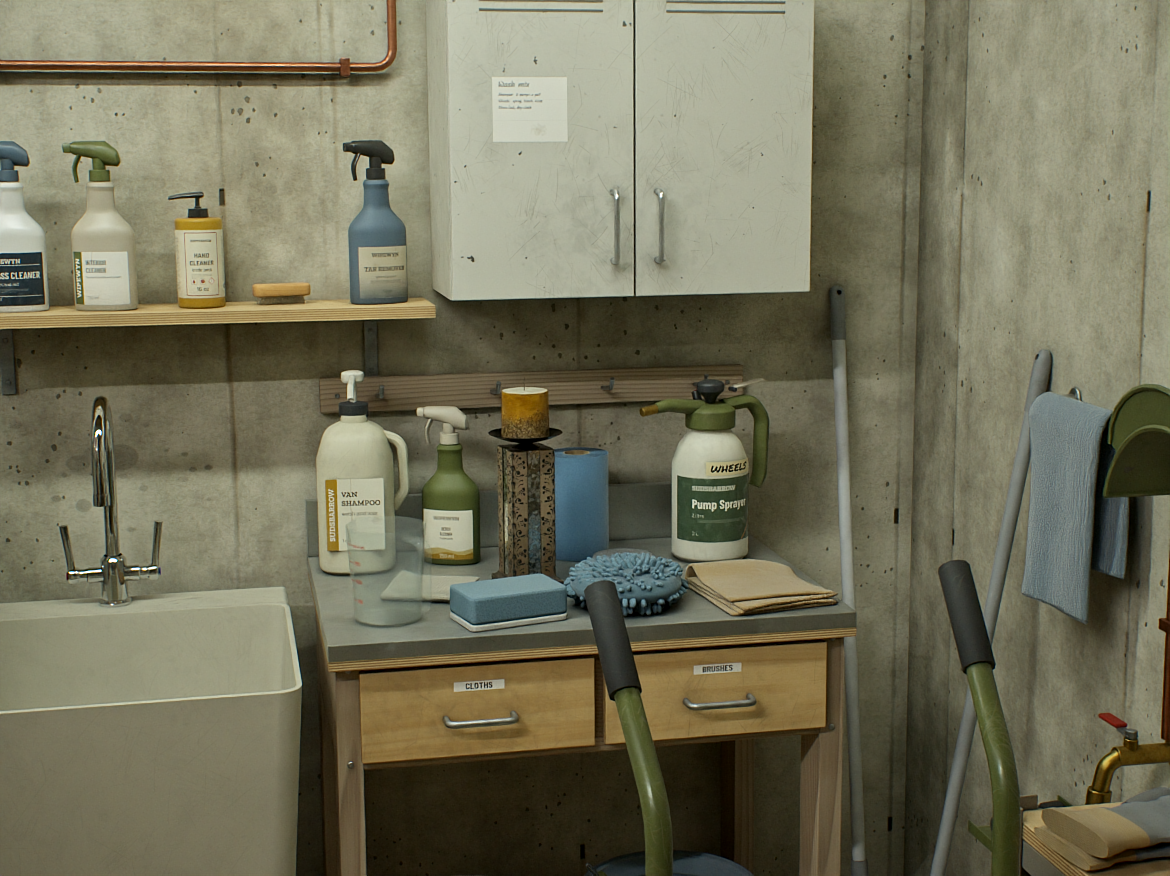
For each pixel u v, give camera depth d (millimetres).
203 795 2403
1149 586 2435
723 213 2823
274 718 2400
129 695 2827
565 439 3105
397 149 2960
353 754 2535
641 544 3088
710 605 2676
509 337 3053
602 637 1613
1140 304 2427
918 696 3273
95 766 2362
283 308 2817
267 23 2883
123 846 2395
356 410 2878
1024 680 2831
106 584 2845
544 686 2562
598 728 2609
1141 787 2481
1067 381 2645
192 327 2937
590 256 2788
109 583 2844
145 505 2969
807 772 2752
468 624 2547
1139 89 2409
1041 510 2546
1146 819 1691
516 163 2739
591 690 2578
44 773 2349
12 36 2805
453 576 2819
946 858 2788
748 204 2829
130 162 2874
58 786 2357
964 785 3084
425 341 3023
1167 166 2346
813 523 3230
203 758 2391
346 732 2528
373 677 2505
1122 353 2481
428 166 2976
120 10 2833
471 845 3191
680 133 2787
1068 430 2457
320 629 2674
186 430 2963
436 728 2538
